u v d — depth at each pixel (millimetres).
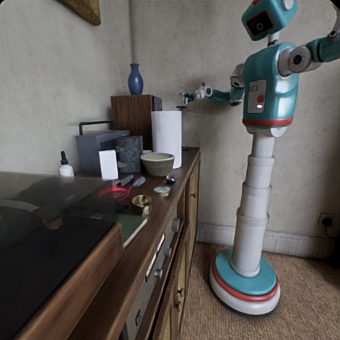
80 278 179
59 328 155
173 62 1167
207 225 1465
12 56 505
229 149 1247
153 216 406
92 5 765
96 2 772
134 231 340
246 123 829
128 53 1158
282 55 629
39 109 597
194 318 938
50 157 651
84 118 809
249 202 887
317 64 581
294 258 1313
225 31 1046
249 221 894
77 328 191
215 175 1329
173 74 1190
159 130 716
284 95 695
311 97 1039
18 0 498
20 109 538
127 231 340
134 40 1185
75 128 760
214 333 871
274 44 691
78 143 681
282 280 1142
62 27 660
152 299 452
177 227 627
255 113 772
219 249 1421
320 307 973
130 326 337
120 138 670
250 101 782
